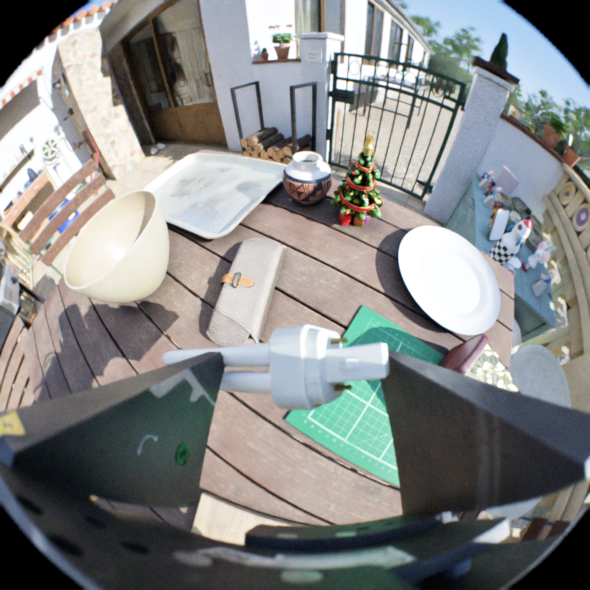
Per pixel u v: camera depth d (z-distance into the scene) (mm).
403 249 307
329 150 1511
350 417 218
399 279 303
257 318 255
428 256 316
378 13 1340
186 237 367
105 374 241
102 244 272
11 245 1123
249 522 151
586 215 297
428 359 243
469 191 926
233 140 1877
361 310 279
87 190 519
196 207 397
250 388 91
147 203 275
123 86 1546
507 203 650
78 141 1638
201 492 175
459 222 968
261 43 912
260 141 1437
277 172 436
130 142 1914
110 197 622
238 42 864
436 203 1300
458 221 995
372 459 192
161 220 240
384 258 322
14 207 982
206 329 276
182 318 284
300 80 1055
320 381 73
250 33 777
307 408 74
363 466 189
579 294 331
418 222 363
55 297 314
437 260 312
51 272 1360
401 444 64
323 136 1390
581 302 314
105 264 281
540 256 454
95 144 1506
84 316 289
